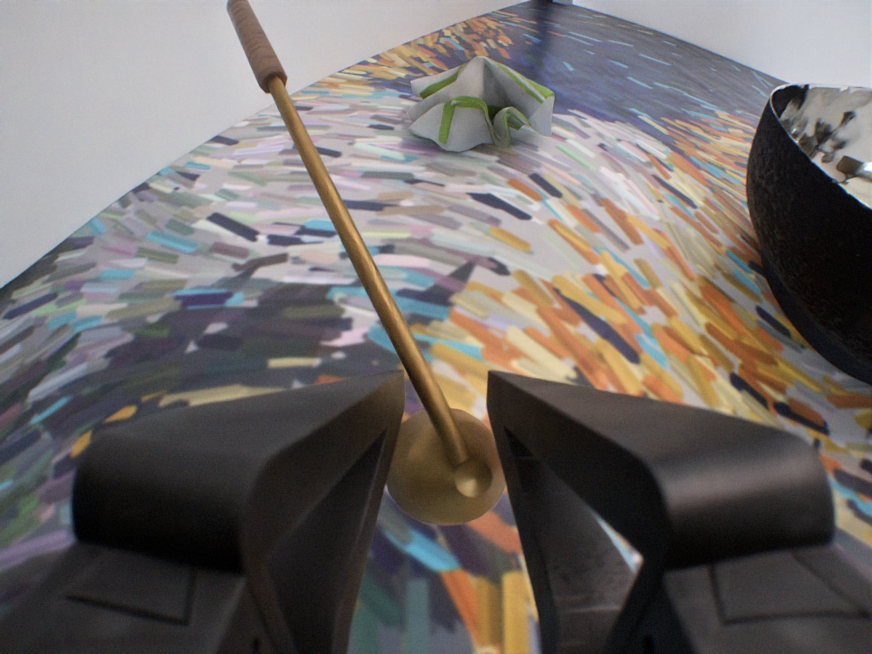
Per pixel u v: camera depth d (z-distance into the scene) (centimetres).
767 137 22.2
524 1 68.9
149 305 25.1
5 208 24.0
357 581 7.1
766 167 22.3
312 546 7.0
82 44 23.3
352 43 44.6
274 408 6.0
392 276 26.9
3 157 22.6
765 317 26.0
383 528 18.3
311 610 6.0
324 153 34.9
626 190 33.3
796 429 20.9
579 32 59.1
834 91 26.9
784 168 20.4
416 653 15.1
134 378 22.1
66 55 22.9
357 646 15.2
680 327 25.2
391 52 49.2
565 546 7.0
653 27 65.8
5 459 18.4
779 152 20.7
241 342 23.8
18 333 23.4
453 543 18.0
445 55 48.9
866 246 16.4
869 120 27.9
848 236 17.1
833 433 20.7
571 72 47.8
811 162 18.2
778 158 20.9
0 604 14.7
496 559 17.6
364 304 25.6
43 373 21.8
